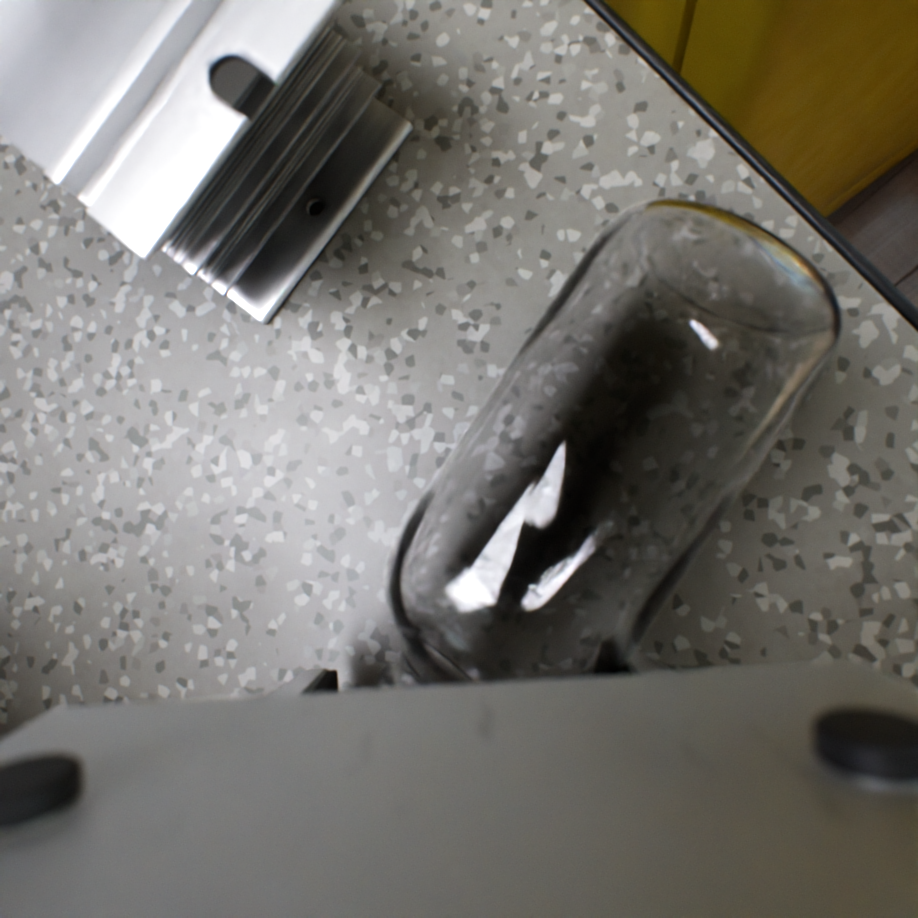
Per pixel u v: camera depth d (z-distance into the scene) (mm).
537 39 131
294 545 130
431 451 127
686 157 124
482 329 128
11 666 138
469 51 133
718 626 116
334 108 125
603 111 127
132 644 134
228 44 84
